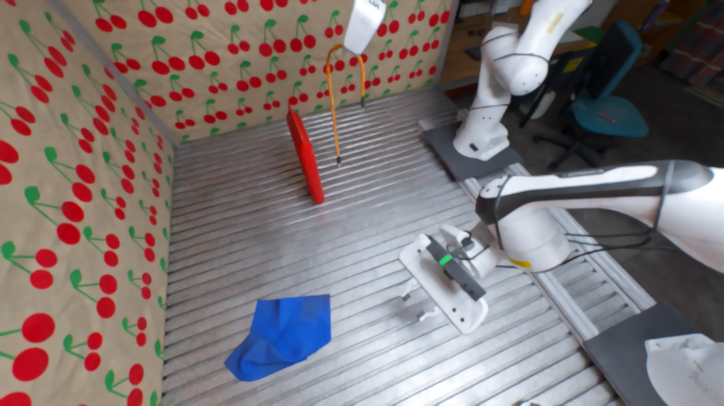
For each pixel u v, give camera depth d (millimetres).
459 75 1496
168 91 929
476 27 1826
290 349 662
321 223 882
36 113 530
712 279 1559
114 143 730
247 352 641
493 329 692
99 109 715
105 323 531
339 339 680
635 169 297
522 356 667
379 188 970
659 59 3004
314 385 624
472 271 497
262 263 806
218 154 1062
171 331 702
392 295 742
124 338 564
